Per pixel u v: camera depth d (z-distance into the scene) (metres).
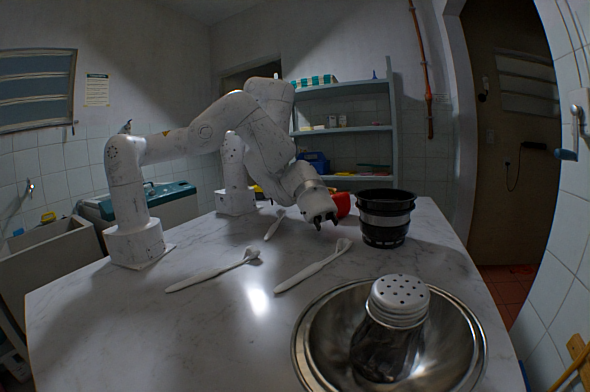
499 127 1.192
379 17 1.346
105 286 0.281
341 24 1.494
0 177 0.457
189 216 1.264
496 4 0.803
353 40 1.505
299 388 0.144
